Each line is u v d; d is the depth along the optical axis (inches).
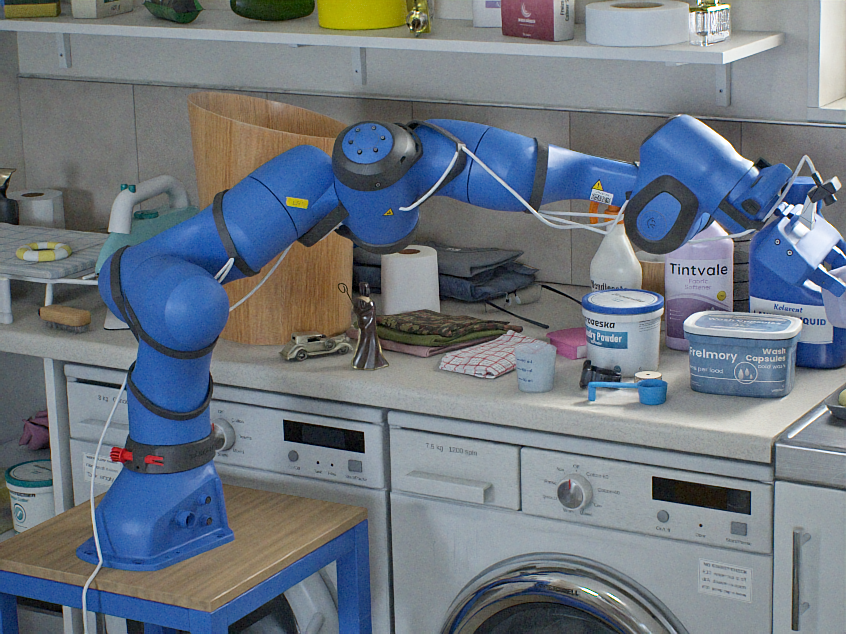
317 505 118.62
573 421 114.27
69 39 158.69
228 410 127.81
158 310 107.97
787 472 108.52
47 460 143.39
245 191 112.64
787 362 115.03
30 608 156.96
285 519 116.56
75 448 135.06
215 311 108.25
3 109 160.75
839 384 117.53
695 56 122.74
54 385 134.02
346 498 125.03
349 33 135.49
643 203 109.56
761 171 108.67
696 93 134.02
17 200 154.85
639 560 115.84
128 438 113.35
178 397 111.26
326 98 147.80
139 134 156.93
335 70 147.35
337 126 132.99
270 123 134.65
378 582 125.26
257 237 111.95
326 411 124.19
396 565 124.30
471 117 142.26
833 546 108.26
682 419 112.13
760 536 111.58
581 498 115.61
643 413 113.36
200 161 127.82
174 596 106.45
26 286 145.59
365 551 118.29
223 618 106.55
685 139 108.64
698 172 108.51
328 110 147.95
